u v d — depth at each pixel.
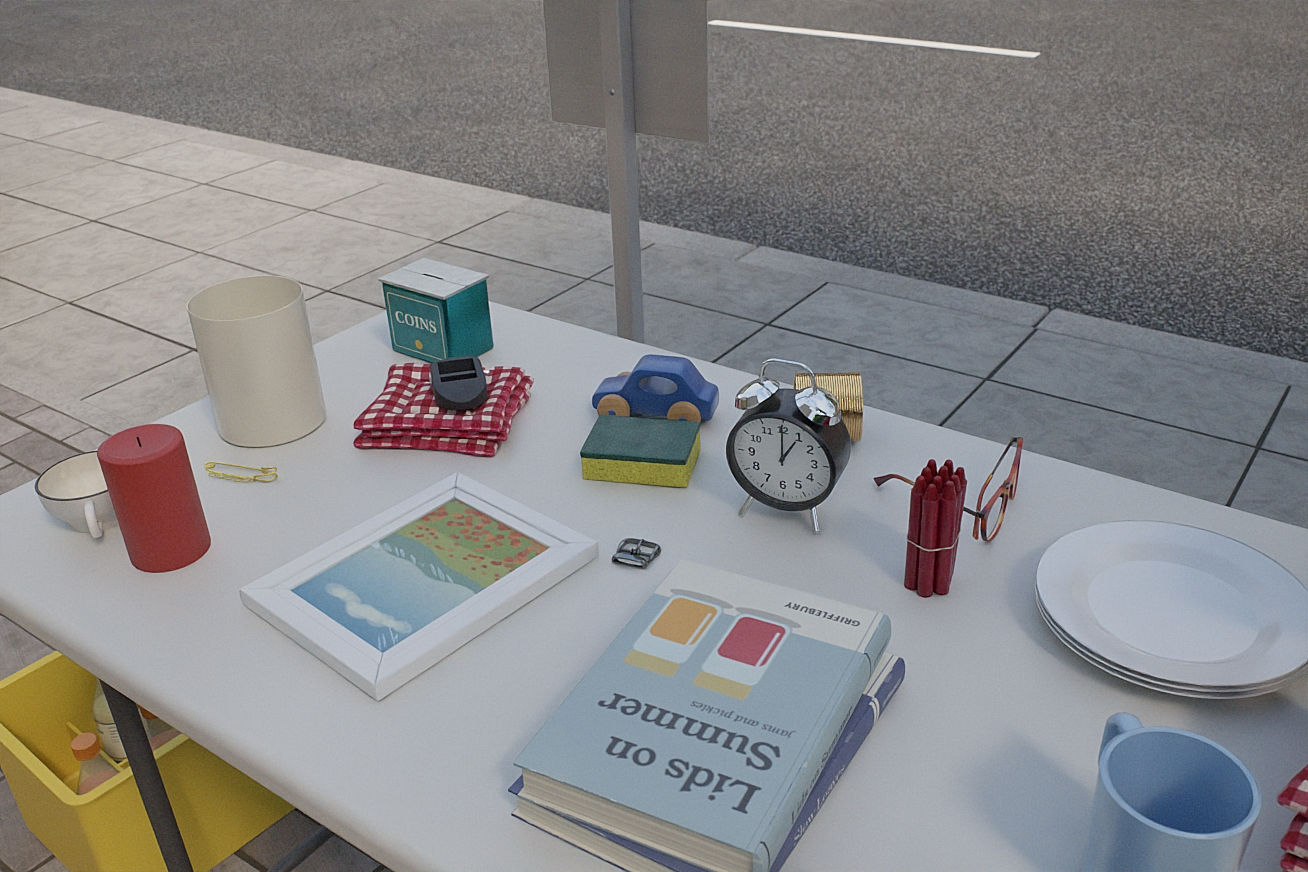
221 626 0.939
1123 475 2.447
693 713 0.758
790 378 2.879
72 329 3.299
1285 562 0.960
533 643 0.908
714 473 1.111
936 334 3.061
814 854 0.725
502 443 1.174
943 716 0.823
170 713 0.871
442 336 1.300
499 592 0.937
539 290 3.409
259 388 1.150
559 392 1.263
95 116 5.357
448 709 0.848
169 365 3.073
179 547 1.000
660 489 1.090
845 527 1.026
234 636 0.928
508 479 1.115
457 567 0.978
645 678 0.789
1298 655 0.823
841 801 0.761
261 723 0.842
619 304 2.289
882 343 3.027
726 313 3.226
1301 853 0.660
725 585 0.873
